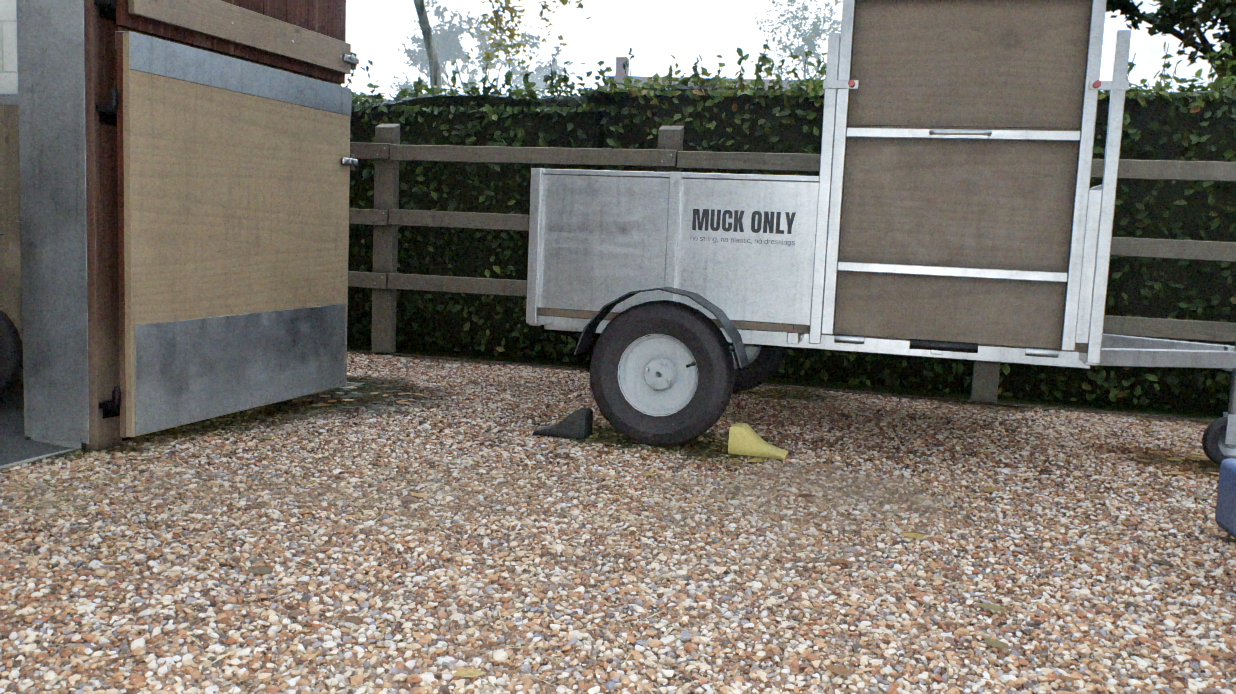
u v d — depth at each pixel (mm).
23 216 3397
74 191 3332
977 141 3512
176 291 3538
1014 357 3757
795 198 3749
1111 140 3418
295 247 4171
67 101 3307
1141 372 5277
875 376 5678
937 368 5484
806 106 5554
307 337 4293
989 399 5229
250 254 3902
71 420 3419
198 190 3606
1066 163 3442
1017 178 3488
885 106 3584
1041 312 3506
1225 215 5049
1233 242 4830
